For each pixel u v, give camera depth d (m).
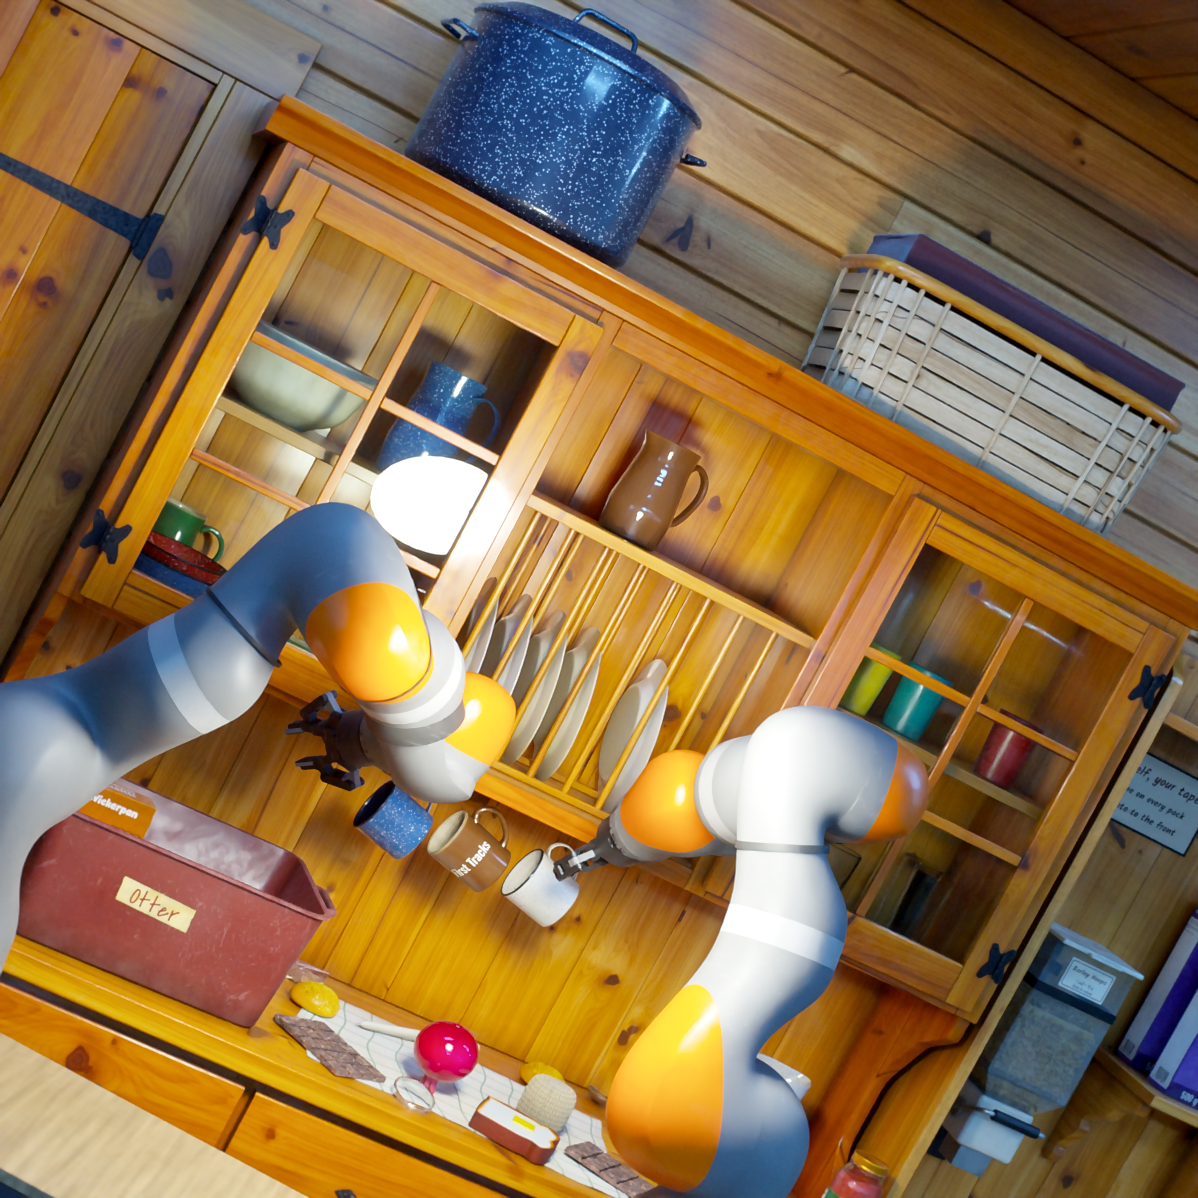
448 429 3.189
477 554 3.223
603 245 3.205
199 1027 3.068
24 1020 3.023
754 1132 2.531
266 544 2.577
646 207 3.250
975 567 3.375
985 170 3.628
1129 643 3.446
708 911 3.731
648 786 2.988
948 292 3.300
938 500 3.367
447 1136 3.155
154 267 3.378
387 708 2.699
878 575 3.347
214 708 2.553
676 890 3.713
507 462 3.209
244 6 3.336
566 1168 3.276
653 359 3.247
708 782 2.832
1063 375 3.358
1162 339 3.736
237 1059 3.076
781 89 3.540
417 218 3.147
